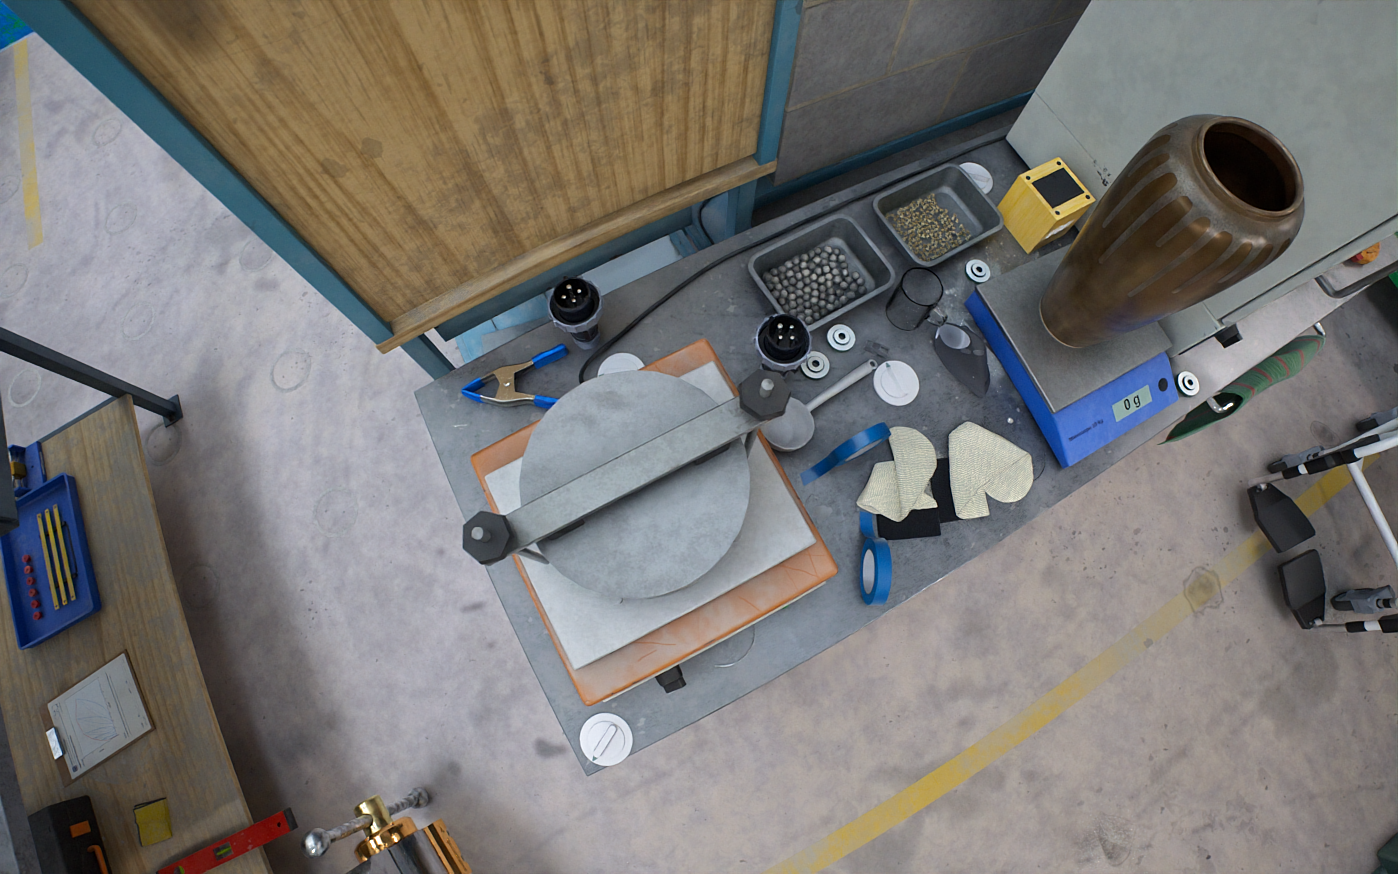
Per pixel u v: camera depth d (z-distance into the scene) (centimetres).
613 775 149.0
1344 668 154.8
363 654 155.3
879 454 89.6
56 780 126.1
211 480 166.6
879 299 95.8
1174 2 65.3
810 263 95.4
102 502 144.3
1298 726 150.9
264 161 51.4
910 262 96.4
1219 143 60.5
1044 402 86.2
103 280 184.0
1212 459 171.0
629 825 145.9
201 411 172.0
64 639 135.0
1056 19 102.4
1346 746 149.2
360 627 157.1
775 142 88.4
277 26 41.7
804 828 146.0
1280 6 55.6
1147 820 145.3
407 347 92.4
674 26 61.8
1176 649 156.8
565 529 53.0
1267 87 60.8
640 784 148.6
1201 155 53.1
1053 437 87.3
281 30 42.2
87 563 138.3
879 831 145.7
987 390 91.9
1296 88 58.2
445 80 54.4
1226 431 173.4
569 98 64.4
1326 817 144.3
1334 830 143.3
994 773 149.1
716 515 55.3
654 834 145.4
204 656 153.8
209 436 170.0
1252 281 73.8
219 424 170.9
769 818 146.6
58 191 194.2
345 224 63.7
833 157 114.2
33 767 126.7
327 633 156.4
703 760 150.3
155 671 133.8
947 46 96.6
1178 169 54.4
